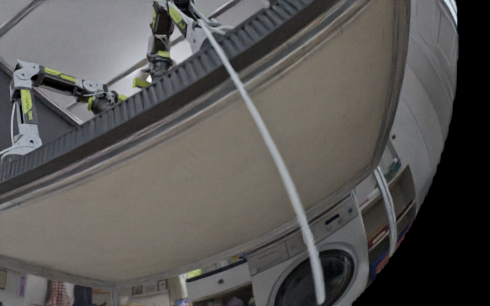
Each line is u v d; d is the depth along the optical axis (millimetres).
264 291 830
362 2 297
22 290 1024
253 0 1988
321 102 459
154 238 767
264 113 460
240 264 1283
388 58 409
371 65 415
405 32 336
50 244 772
